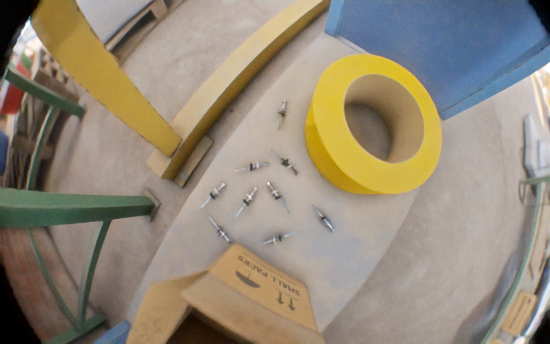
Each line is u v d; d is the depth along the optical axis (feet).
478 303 1.874
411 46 1.496
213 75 1.986
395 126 1.449
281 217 1.474
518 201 2.143
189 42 2.435
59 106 1.643
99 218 1.205
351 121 1.581
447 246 2.060
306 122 1.434
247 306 0.694
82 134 2.233
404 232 2.095
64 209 0.768
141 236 2.048
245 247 1.440
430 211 2.129
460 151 2.250
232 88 2.078
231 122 2.250
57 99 1.534
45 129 1.506
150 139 1.410
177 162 1.986
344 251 1.441
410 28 1.313
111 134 2.230
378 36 1.683
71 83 2.341
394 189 1.017
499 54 0.726
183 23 2.508
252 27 2.466
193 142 2.063
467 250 2.042
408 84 1.113
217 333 1.283
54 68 1.750
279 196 1.437
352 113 1.591
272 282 1.119
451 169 2.209
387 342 1.864
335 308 1.371
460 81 1.352
